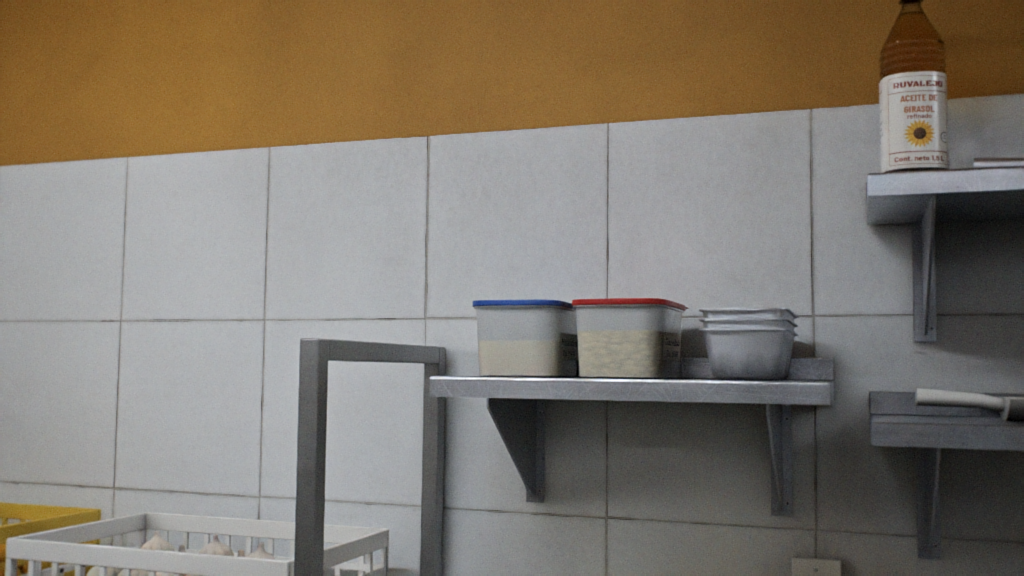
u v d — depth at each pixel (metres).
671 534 1.648
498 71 1.814
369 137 1.889
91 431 2.039
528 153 1.777
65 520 1.847
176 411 1.977
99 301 2.058
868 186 1.322
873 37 1.607
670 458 1.657
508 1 1.817
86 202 2.087
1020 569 1.479
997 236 1.522
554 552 1.709
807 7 1.644
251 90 1.982
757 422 1.616
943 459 1.523
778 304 1.619
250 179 1.961
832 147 1.610
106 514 2.013
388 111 1.880
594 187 1.733
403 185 1.853
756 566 1.600
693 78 1.697
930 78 1.438
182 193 2.011
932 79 1.438
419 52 1.868
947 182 1.291
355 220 1.880
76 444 2.049
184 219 2.005
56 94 2.141
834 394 1.562
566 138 1.756
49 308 2.098
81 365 2.060
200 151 2.011
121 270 2.046
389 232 1.855
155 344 2.005
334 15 1.933
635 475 1.674
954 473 1.517
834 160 1.607
